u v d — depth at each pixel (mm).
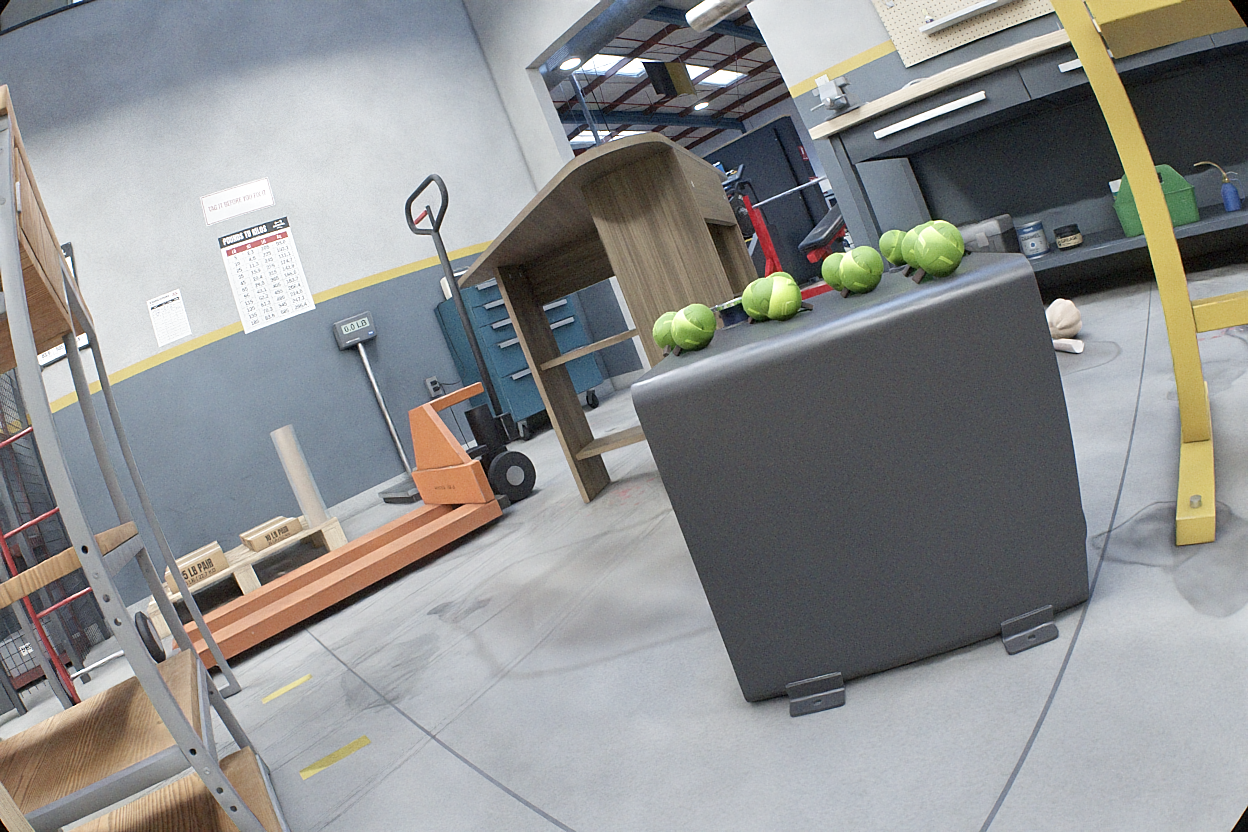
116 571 514
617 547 1488
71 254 2623
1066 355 1467
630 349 4563
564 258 1991
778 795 555
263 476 3302
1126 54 665
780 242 9389
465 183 4291
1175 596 504
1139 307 1553
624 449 2579
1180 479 632
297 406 3472
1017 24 1998
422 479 2408
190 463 3043
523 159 4601
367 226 3835
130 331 2873
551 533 1799
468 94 4368
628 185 1213
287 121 3526
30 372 426
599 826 598
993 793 426
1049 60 1530
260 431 3320
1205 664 390
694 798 598
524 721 872
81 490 2606
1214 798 257
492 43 4360
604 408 4068
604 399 4554
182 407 3044
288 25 3520
